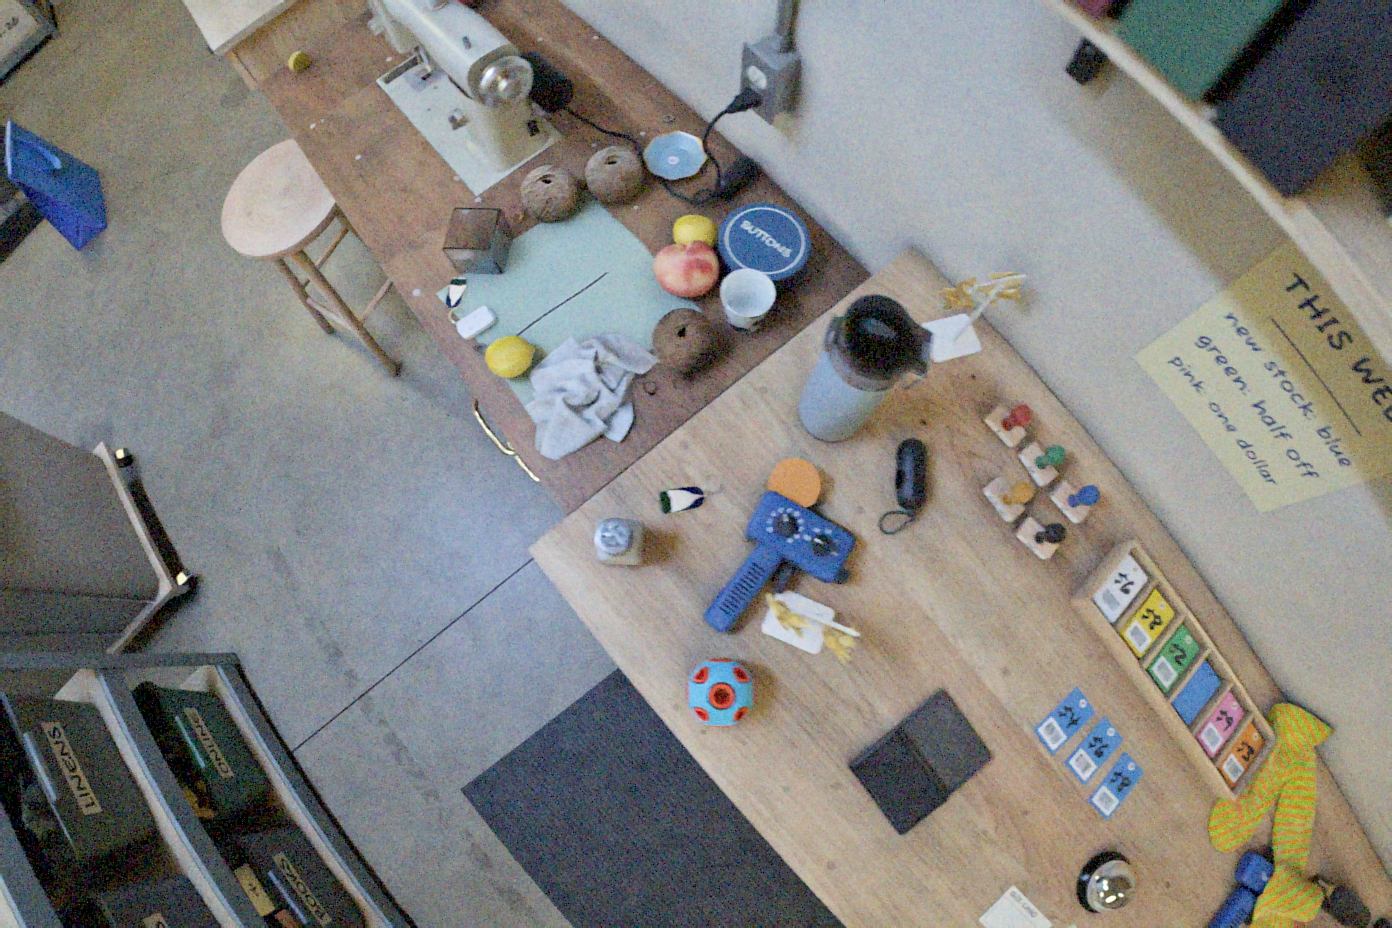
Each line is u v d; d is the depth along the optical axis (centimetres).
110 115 216.6
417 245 105.1
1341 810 65.5
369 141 111.4
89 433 179.5
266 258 123.5
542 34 116.8
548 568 78.0
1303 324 43.8
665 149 108.2
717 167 93.2
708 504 79.5
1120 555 73.0
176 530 171.0
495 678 160.6
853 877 68.3
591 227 104.9
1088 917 65.3
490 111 95.4
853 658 74.8
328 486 173.5
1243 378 53.3
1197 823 67.3
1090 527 77.7
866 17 64.6
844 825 70.0
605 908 145.2
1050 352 78.0
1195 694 69.4
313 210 124.2
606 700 158.4
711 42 91.6
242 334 186.0
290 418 178.6
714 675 68.4
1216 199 44.9
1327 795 66.4
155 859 99.5
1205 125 23.6
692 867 147.7
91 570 127.5
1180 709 69.1
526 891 147.0
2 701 82.5
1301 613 61.2
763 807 70.8
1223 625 73.7
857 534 78.3
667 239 104.1
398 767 155.0
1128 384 69.0
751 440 81.3
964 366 83.2
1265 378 50.8
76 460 148.1
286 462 175.4
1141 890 65.6
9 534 104.7
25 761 101.2
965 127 65.1
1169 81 23.7
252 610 165.1
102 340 188.0
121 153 209.8
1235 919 60.8
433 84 114.3
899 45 64.0
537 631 163.4
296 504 172.4
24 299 194.7
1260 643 70.9
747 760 72.2
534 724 157.7
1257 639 71.1
